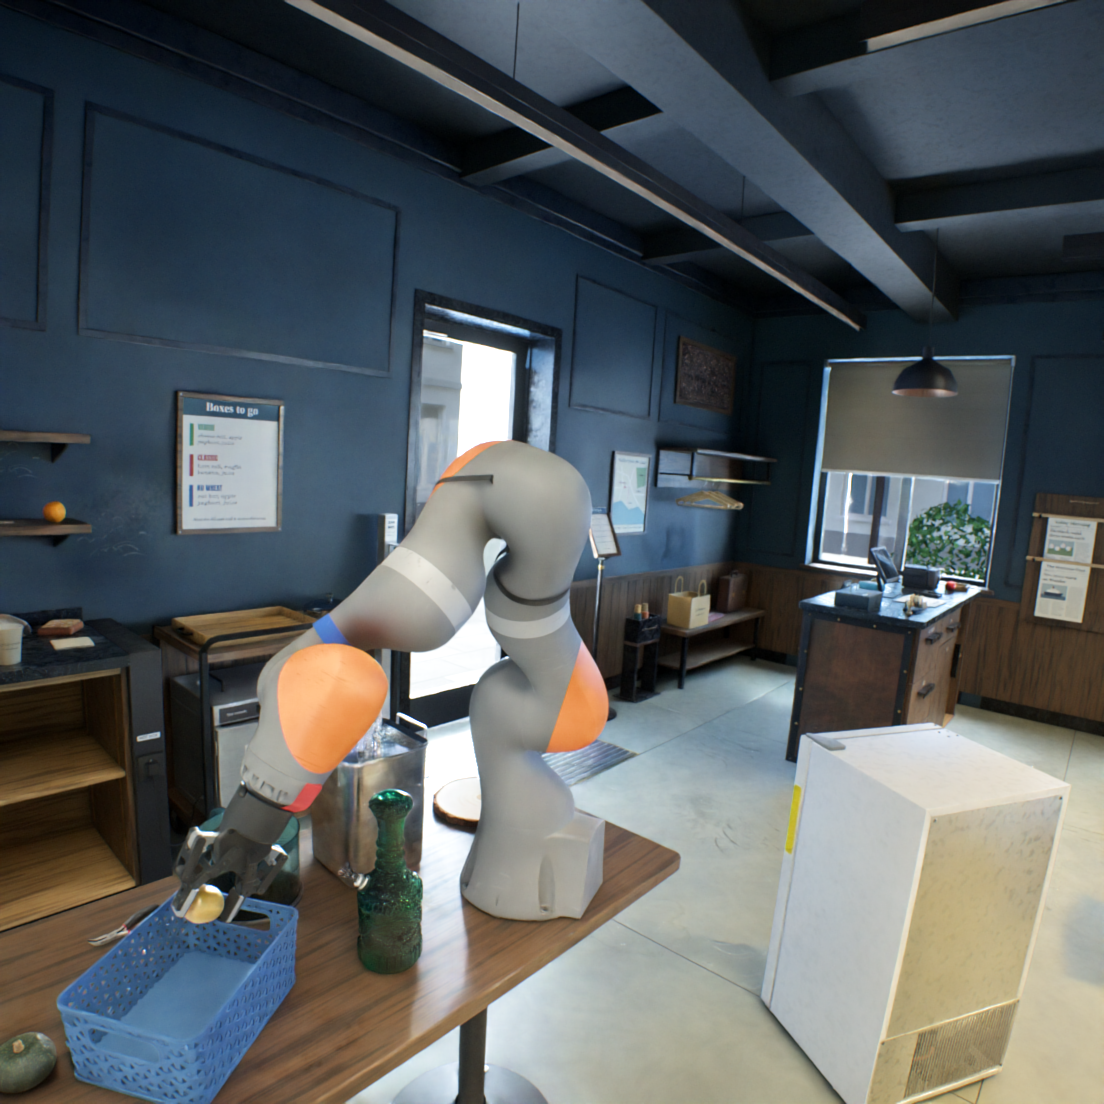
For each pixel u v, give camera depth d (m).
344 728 0.819
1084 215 3.429
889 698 3.225
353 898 1.208
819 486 5.773
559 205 3.886
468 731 4.036
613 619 4.893
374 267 3.101
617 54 2.000
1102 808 3.319
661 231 4.411
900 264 3.732
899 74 2.413
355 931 1.118
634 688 4.750
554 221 3.903
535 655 1.097
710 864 2.749
